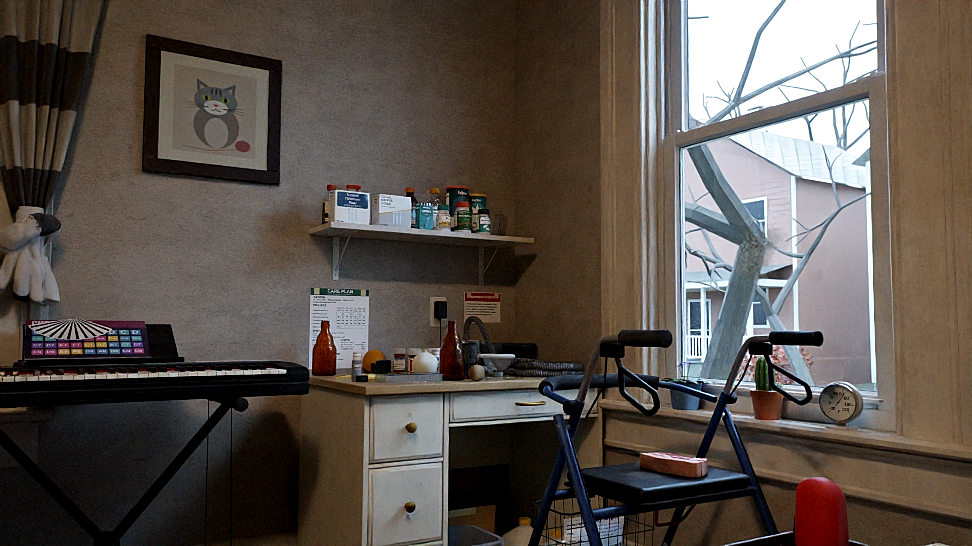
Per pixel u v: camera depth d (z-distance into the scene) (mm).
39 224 2086
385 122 2807
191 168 2417
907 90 1725
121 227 2324
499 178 3059
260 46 2579
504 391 2317
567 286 2774
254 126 2535
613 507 1638
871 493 1750
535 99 2997
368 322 2728
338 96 2716
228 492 2445
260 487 2499
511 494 2921
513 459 2919
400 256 2809
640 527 2408
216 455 2432
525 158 3039
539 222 2940
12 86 2096
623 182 2515
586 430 2556
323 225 2502
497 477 2977
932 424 1650
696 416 2151
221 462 2439
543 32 2969
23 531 2155
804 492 855
